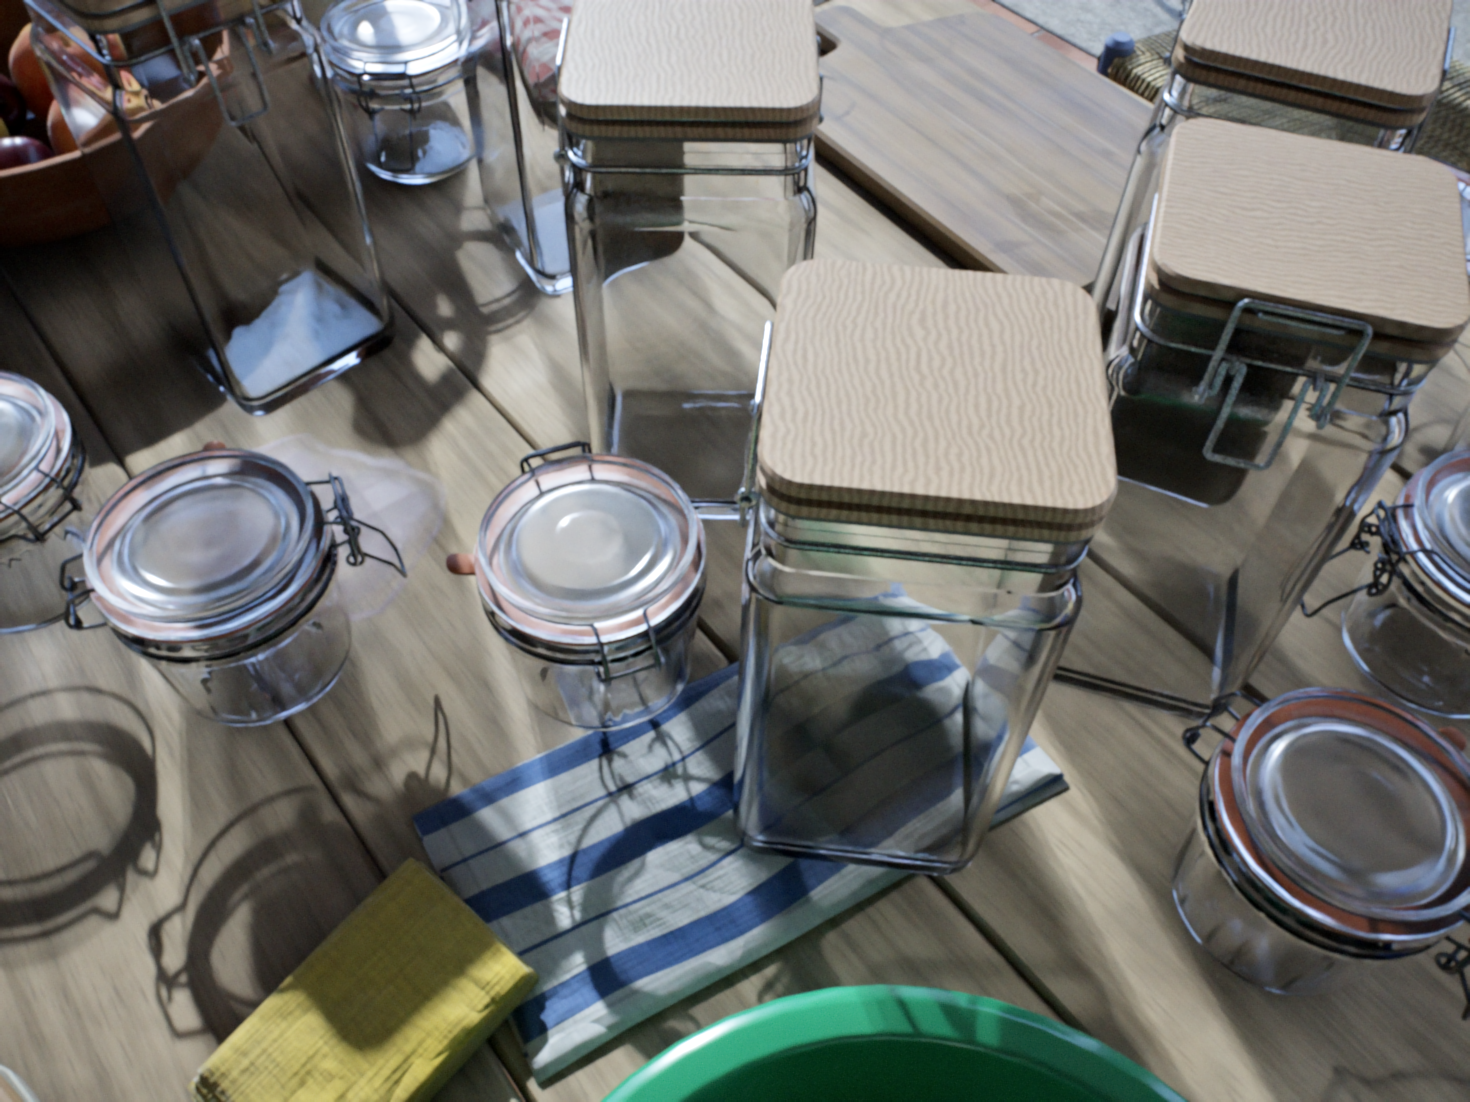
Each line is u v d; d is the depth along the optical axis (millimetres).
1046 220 775
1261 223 407
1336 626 600
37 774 539
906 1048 371
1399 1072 468
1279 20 493
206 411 682
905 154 819
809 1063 371
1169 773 548
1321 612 606
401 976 469
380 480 651
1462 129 1424
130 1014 474
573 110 451
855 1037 367
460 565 506
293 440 669
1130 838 527
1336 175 425
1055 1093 366
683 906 502
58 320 728
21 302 741
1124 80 1512
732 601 604
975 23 931
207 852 517
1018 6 2498
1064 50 2391
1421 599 518
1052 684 577
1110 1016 480
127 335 721
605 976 484
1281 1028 478
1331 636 596
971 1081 377
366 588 606
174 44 517
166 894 505
